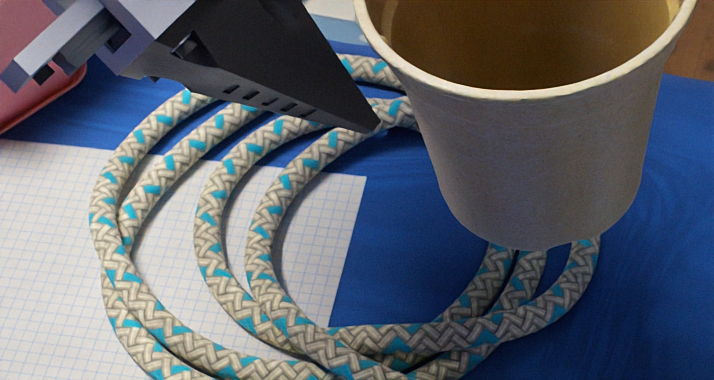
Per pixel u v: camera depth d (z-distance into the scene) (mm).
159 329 597
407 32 451
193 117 693
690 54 1981
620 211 460
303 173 653
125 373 602
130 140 669
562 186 431
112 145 685
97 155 681
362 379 567
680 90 682
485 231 461
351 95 434
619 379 584
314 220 647
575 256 611
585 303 609
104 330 616
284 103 428
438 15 463
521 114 397
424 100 412
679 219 634
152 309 600
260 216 635
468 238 636
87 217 657
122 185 655
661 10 434
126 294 604
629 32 459
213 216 639
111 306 611
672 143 662
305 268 630
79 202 663
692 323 598
